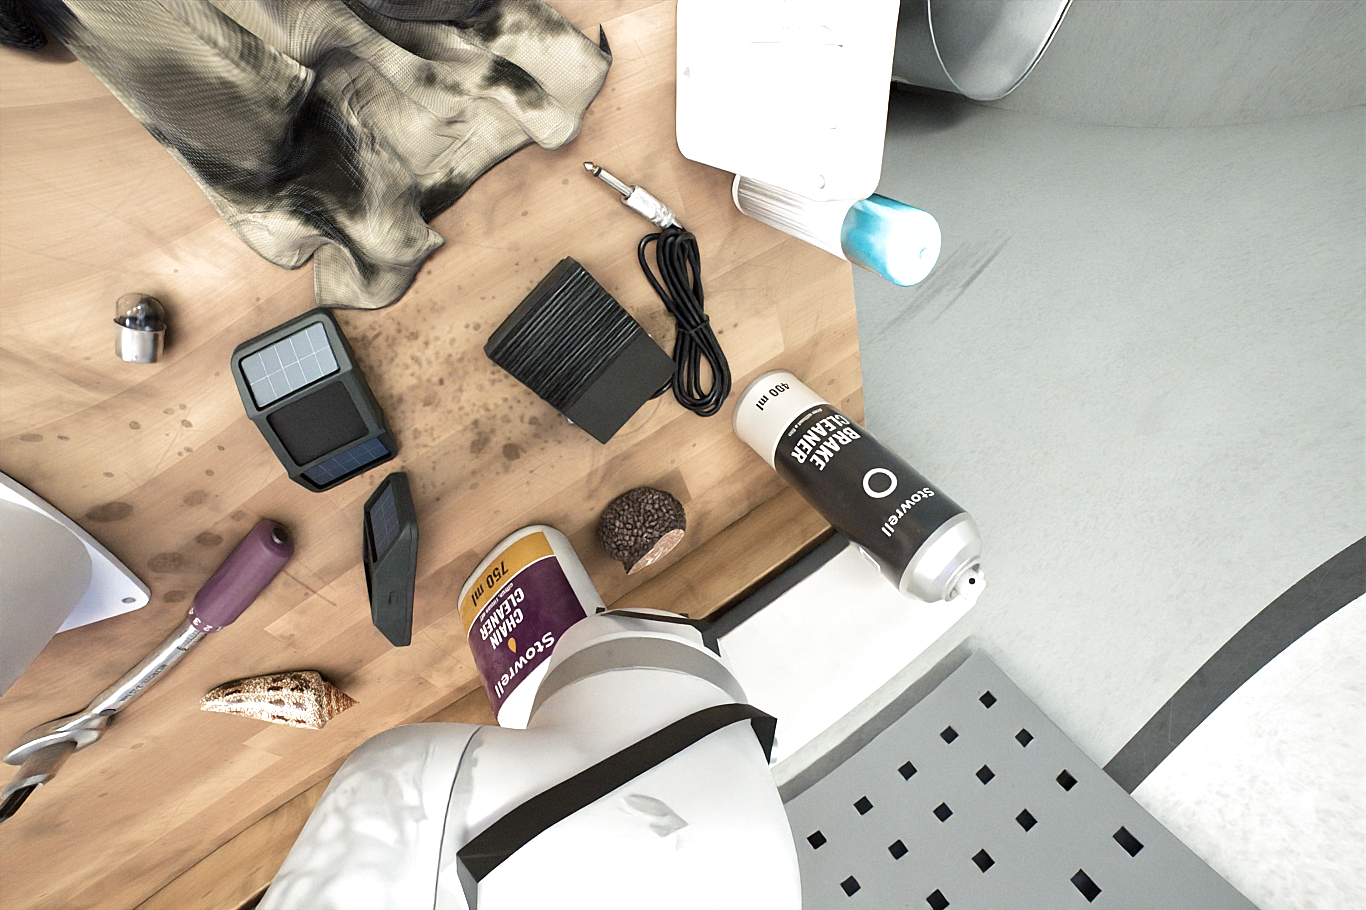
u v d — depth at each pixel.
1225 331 0.504
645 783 0.114
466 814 0.103
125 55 0.150
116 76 0.171
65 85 0.170
